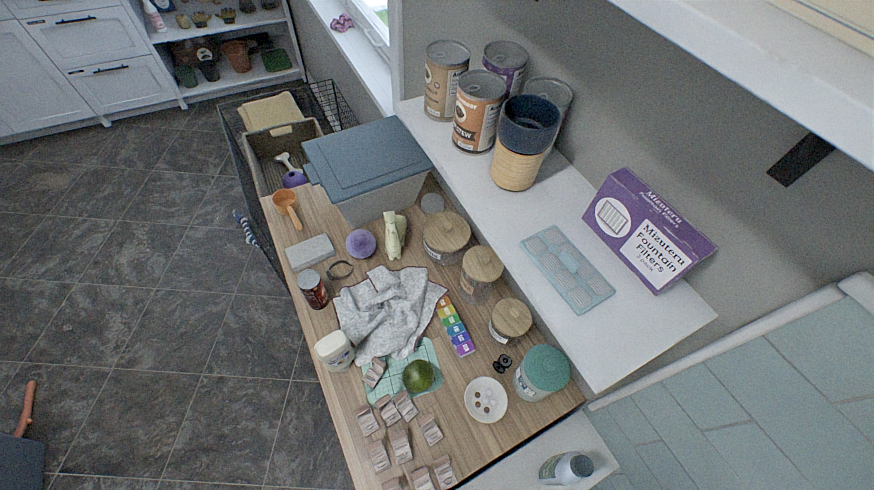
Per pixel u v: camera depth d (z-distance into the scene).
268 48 2.980
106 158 2.389
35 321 1.775
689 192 0.457
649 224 0.454
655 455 0.689
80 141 2.460
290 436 1.567
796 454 0.445
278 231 1.067
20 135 2.408
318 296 0.883
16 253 1.971
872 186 0.312
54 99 2.293
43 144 2.425
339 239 1.064
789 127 0.347
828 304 0.358
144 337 1.763
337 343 0.748
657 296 0.491
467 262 0.873
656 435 0.666
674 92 0.430
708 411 0.541
